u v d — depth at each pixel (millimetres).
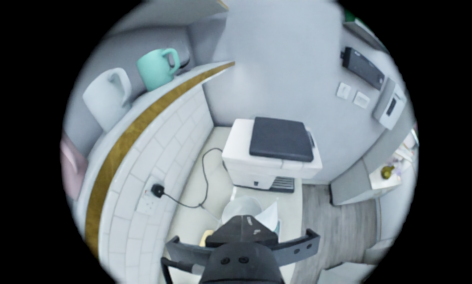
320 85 354
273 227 211
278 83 426
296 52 273
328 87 342
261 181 342
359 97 268
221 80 473
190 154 510
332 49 179
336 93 340
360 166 594
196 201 423
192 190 457
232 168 303
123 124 61
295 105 497
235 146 277
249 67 393
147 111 88
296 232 301
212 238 74
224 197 430
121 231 109
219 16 180
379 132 313
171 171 380
